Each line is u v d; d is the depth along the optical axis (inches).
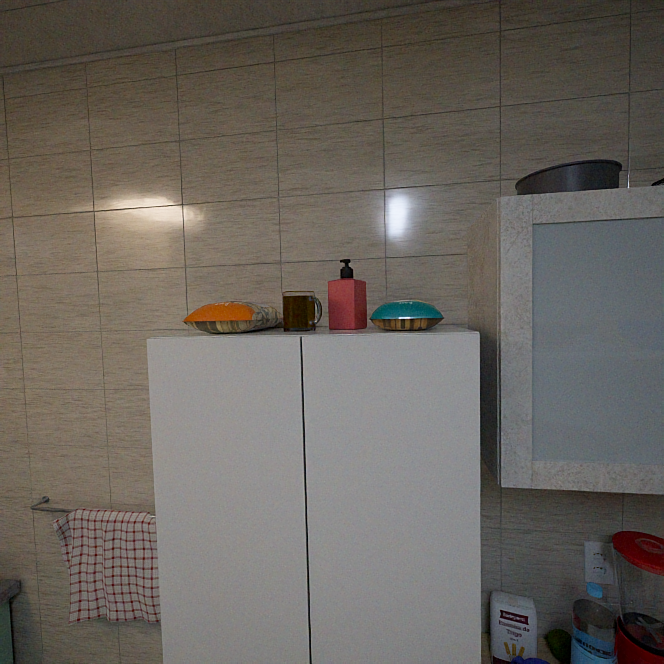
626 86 38.01
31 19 41.12
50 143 48.78
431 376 28.13
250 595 31.52
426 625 29.26
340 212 43.31
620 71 38.02
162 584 32.81
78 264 49.12
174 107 45.81
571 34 38.54
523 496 41.84
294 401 29.95
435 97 40.97
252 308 34.60
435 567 28.89
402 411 28.62
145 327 48.09
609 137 38.51
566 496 41.12
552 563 41.75
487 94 40.12
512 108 39.80
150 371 31.83
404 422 28.65
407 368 28.38
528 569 42.20
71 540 48.90
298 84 43.25
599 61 38.27
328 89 42.74
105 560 46.82
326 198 43.48
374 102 42.02
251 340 30.24
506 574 42.61
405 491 28.93
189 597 32.45
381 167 42.29
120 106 46.93
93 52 46.48
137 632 50.84
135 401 48.91
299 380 29.79
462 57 40.30
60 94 48.16
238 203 45.19
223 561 31.74
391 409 28.75
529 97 39.48
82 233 48.78
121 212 47.73
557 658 38.95
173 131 46.00
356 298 36.56
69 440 50.85
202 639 32.48
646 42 37.51
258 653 31.70
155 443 32.14
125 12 40.50
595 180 30.01
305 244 44.17
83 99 47.69
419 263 42.22
